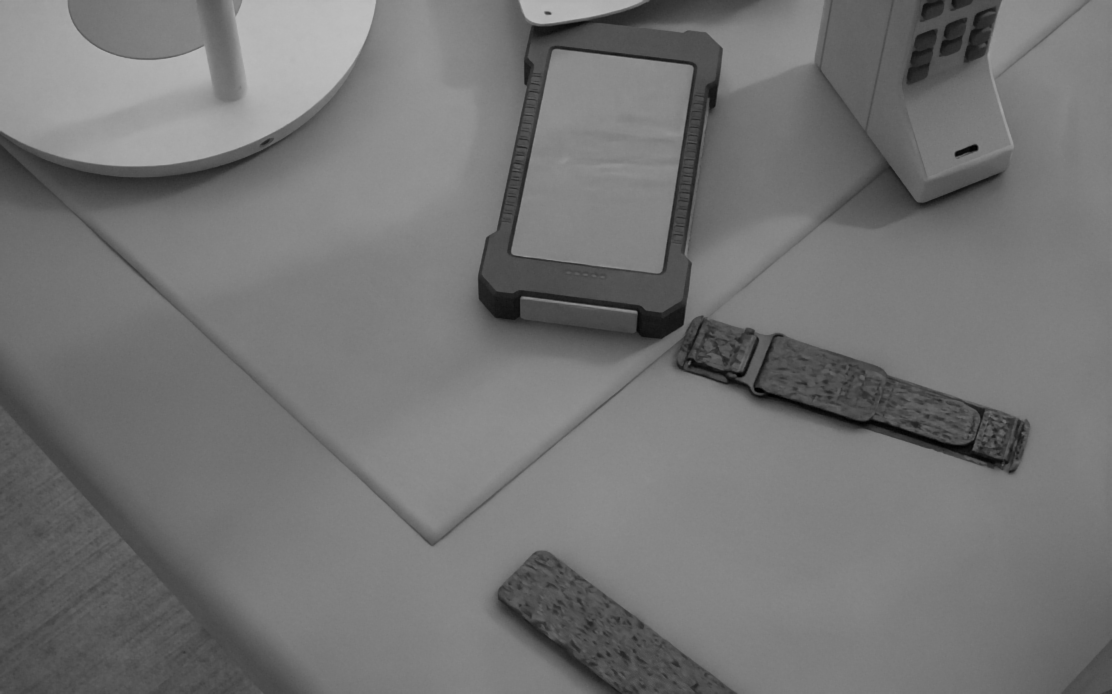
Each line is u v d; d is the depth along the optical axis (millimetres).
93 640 1564
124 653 1558
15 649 1559
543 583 763
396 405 809
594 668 745
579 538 778
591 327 826
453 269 844
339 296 837
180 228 854
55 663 1553
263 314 832
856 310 835
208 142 859
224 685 1545
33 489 1634
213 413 807
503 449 798
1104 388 816
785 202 864
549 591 761
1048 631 759
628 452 798
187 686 1544
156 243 850
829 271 846
